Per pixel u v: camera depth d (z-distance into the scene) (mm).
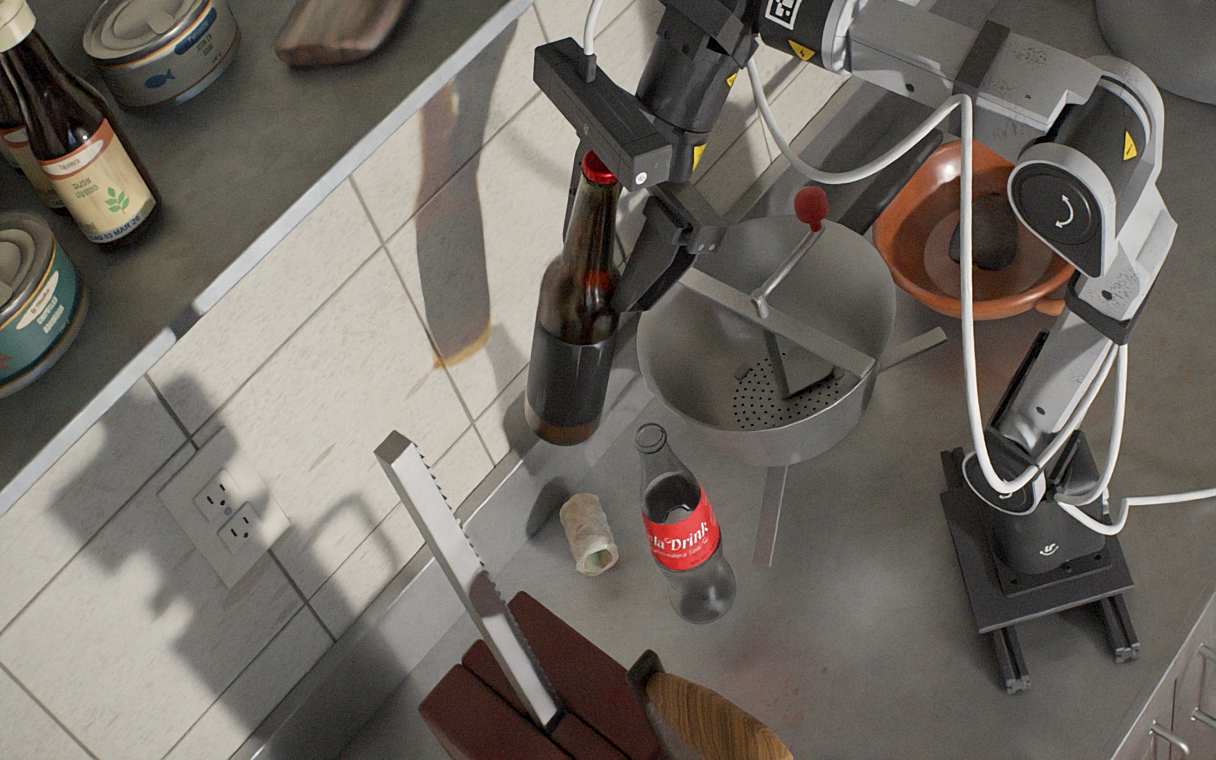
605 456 1347
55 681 1004
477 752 755
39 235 694
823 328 1233
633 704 746
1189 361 1210
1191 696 1247
